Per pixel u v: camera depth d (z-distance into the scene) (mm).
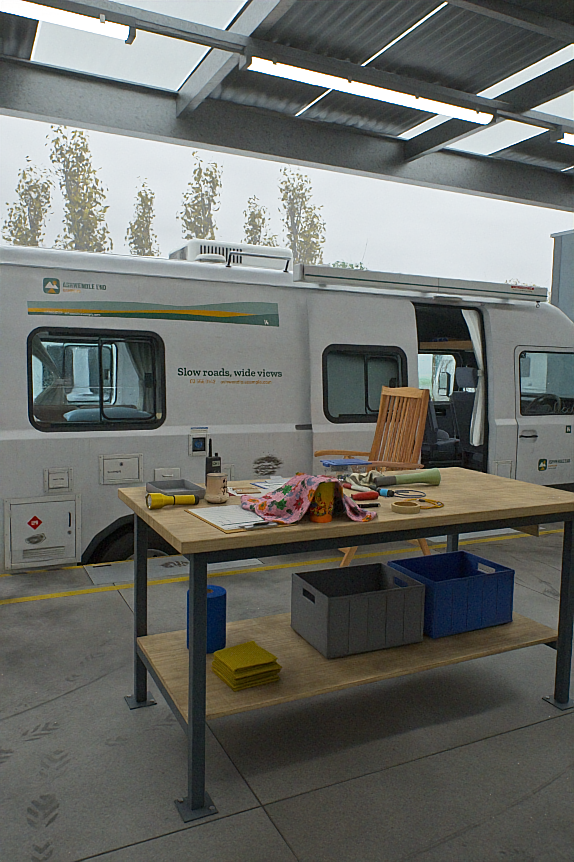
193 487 2380
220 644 2332
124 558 4352
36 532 4064
